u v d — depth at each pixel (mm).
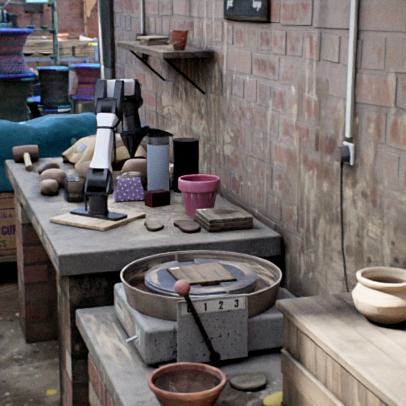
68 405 2819
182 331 2149
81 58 11411
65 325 2755
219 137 3390
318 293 2622
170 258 2566
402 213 2127
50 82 6554
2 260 4741
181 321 2143
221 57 3315
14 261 5257
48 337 4037
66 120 4742
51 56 7826
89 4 12974
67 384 2809
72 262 2613
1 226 4731
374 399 1428
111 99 3044
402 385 1394
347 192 2386
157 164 3249
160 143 3234
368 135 2262
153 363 2187
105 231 2844
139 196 3257
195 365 2013
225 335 2185
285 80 2749
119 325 2484
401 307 1601
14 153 3997
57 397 3484
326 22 2449
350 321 1660
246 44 3053
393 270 1689
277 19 2777
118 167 3856
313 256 2629
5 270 5082
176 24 3856
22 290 4025
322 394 1593
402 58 2083
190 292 2241
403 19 2073
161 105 4182
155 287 2292
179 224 2871
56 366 3770
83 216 2981
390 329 1622
